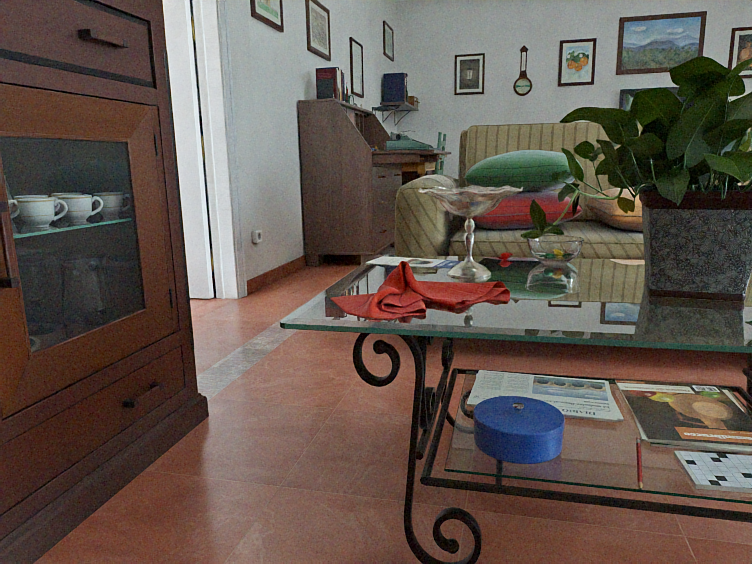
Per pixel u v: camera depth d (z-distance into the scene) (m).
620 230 1.890
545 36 6.184
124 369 1.235
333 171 3.653
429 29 6.448
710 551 0.988
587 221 2.288
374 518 1.098
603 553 0.988
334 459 1.320
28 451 0.996
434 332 0.799
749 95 0.847
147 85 1.296
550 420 0.981
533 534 1.042
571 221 2.303
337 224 3.721
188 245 2.882
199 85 2.734
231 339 2.248
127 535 1.062
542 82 6.286
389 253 4.297
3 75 0.923
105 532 1.072
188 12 2.647
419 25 6.464
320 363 1.957
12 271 0.925
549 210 1.894
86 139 1.121
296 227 3.696
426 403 0.988
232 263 2.890
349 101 4.236
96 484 1.139
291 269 3.602
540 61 6.247
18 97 0.957
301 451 1.360
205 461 1.323
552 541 1.022
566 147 2.297
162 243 1.361
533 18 6.175
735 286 0.903
